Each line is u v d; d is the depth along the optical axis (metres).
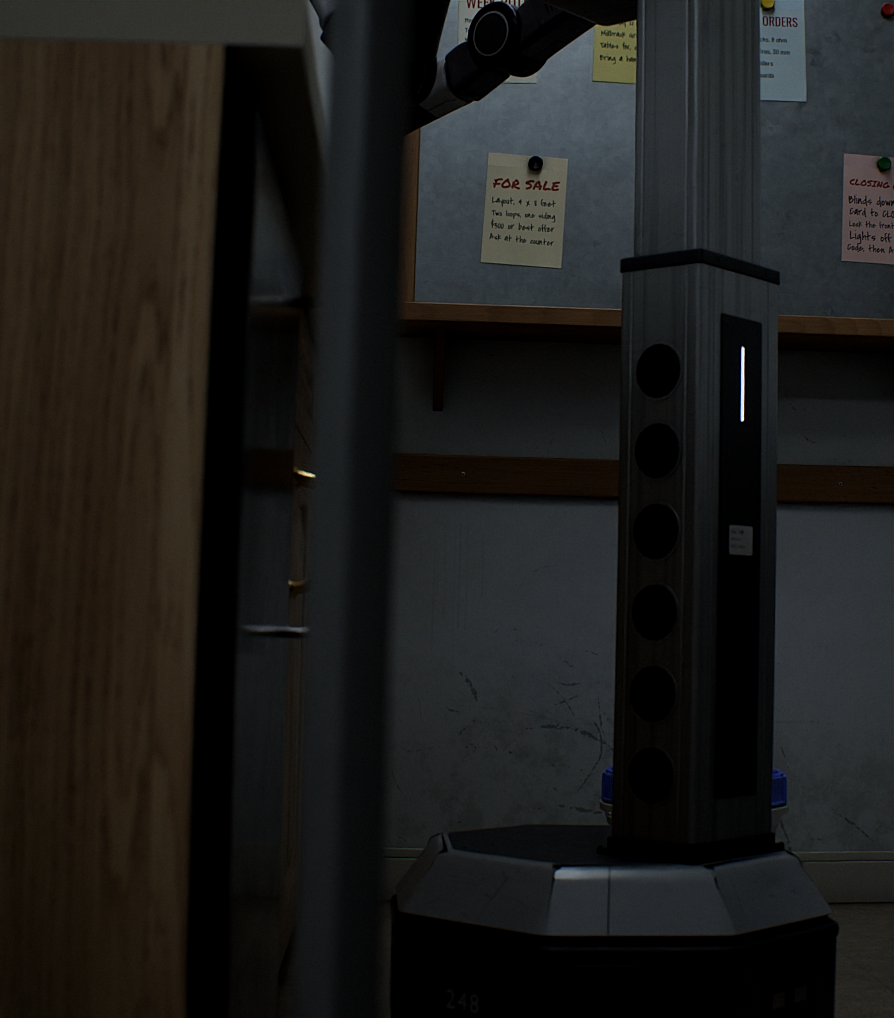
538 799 3.313
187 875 1.096
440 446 3.397
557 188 3.467
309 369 2.388
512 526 3.383
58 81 1.163
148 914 1.090
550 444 3.410
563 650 3.356
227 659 1.152
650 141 2.098
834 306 3.470
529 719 3.333
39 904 1.087
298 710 2.320
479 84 2.683
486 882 1.922
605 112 3.497
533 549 3.380
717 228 2.071
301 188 1.574
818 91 3.532
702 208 2.051
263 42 1.176
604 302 3.442
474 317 3.232
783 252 3.479
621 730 1.998
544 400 3.422
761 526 2.065
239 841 1.206
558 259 3.447
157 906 1.091
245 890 1.260
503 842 2.066
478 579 3.365
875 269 3.487
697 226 2.043
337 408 0.660
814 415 3.451
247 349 1.189
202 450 1.136
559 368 3.433
